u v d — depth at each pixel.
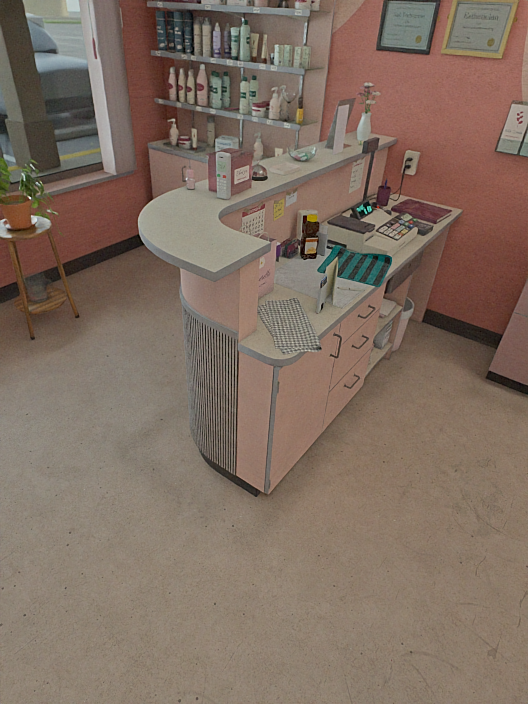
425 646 1.490
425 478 2.029
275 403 1.520
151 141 3.521
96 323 2.887
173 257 1.291
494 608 1.595
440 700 1.374
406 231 2.146
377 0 2.380
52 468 1.988
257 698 1.359
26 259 3.066
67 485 1.922
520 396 2.498
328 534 1.793
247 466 1.795
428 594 1.624
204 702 1.346
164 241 1.363
